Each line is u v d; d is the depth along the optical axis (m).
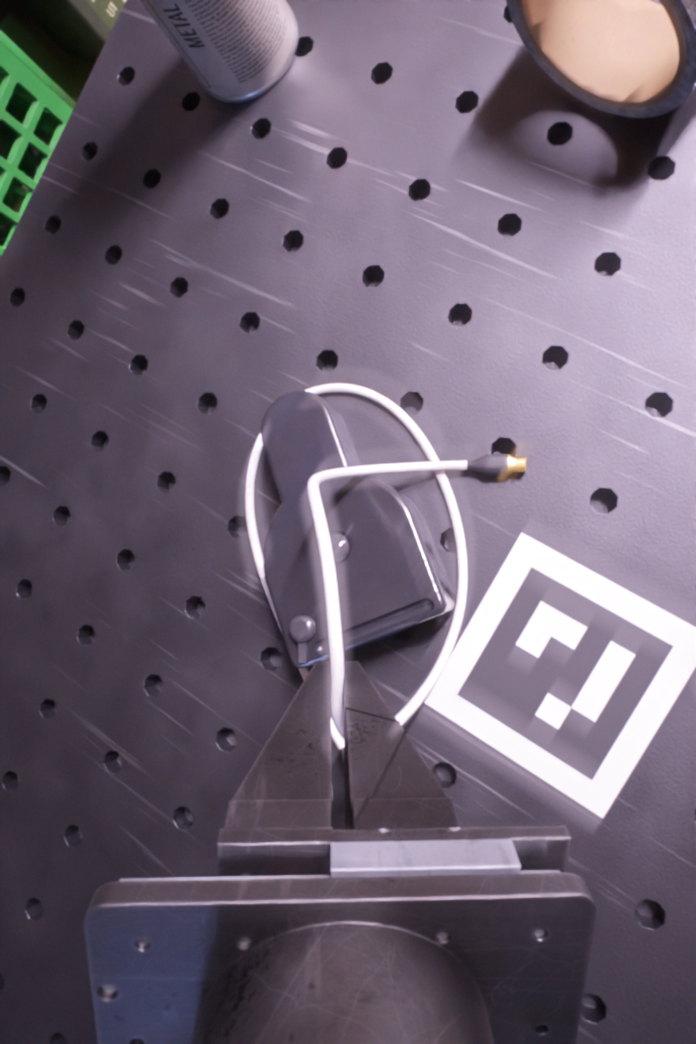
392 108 0.370
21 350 0.432
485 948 0.141
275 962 0.132
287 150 0.387
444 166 0.358
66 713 0.402
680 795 0.304
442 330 0.352
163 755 0.381
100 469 0.407
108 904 0.134
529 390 0.337
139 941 0.138
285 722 0.206
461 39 0.361
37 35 0.879
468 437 0.344
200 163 0.403
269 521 0.372
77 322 0.425
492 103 0.353
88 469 0.410
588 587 0.322
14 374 0.432
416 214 0.361
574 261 0.335
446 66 0.362
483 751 0.330
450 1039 0.121
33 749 0.407
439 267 0.355
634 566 0.317
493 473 0.332
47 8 0.758
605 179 0.333
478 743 0.331
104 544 0.403
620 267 0.328
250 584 0.373
